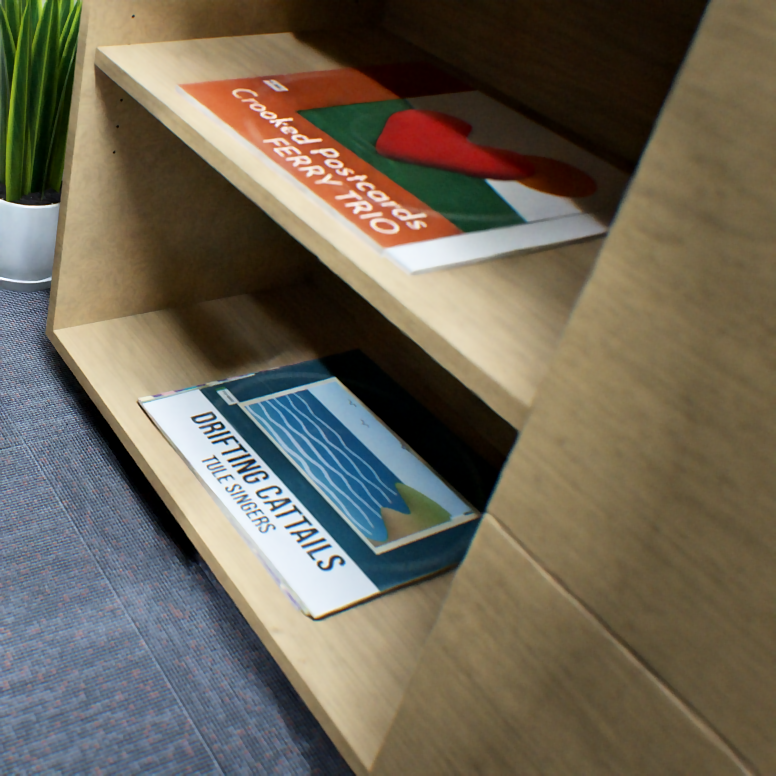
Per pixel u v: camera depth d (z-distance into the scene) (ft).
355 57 3.779
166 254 4.307
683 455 1.714
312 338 4.393
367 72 3.596
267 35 3.892
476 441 3.925
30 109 4.699
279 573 3.252
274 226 4.482
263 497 3.516
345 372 4.148
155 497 3.934
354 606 3.210
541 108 3.490
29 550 3.660
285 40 3.864
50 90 4.659
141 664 3.308
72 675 3.252
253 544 3.352
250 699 3.238
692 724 1.774
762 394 1.580
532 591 2.054
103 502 3.888
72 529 3.761
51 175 4.967
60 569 3.601
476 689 2.238
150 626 3.435
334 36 3.952
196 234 4.317
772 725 1.645
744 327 1.590
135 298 4.369
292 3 3.885
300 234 2.736
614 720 1.921
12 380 4.440
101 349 4.194
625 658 1.878
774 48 1.490
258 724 3.167
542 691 2.069
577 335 1.868
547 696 2.059
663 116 1.658
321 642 3.085
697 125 1.609
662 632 1.801
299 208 2.766
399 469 3.696
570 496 1.935
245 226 4.410
